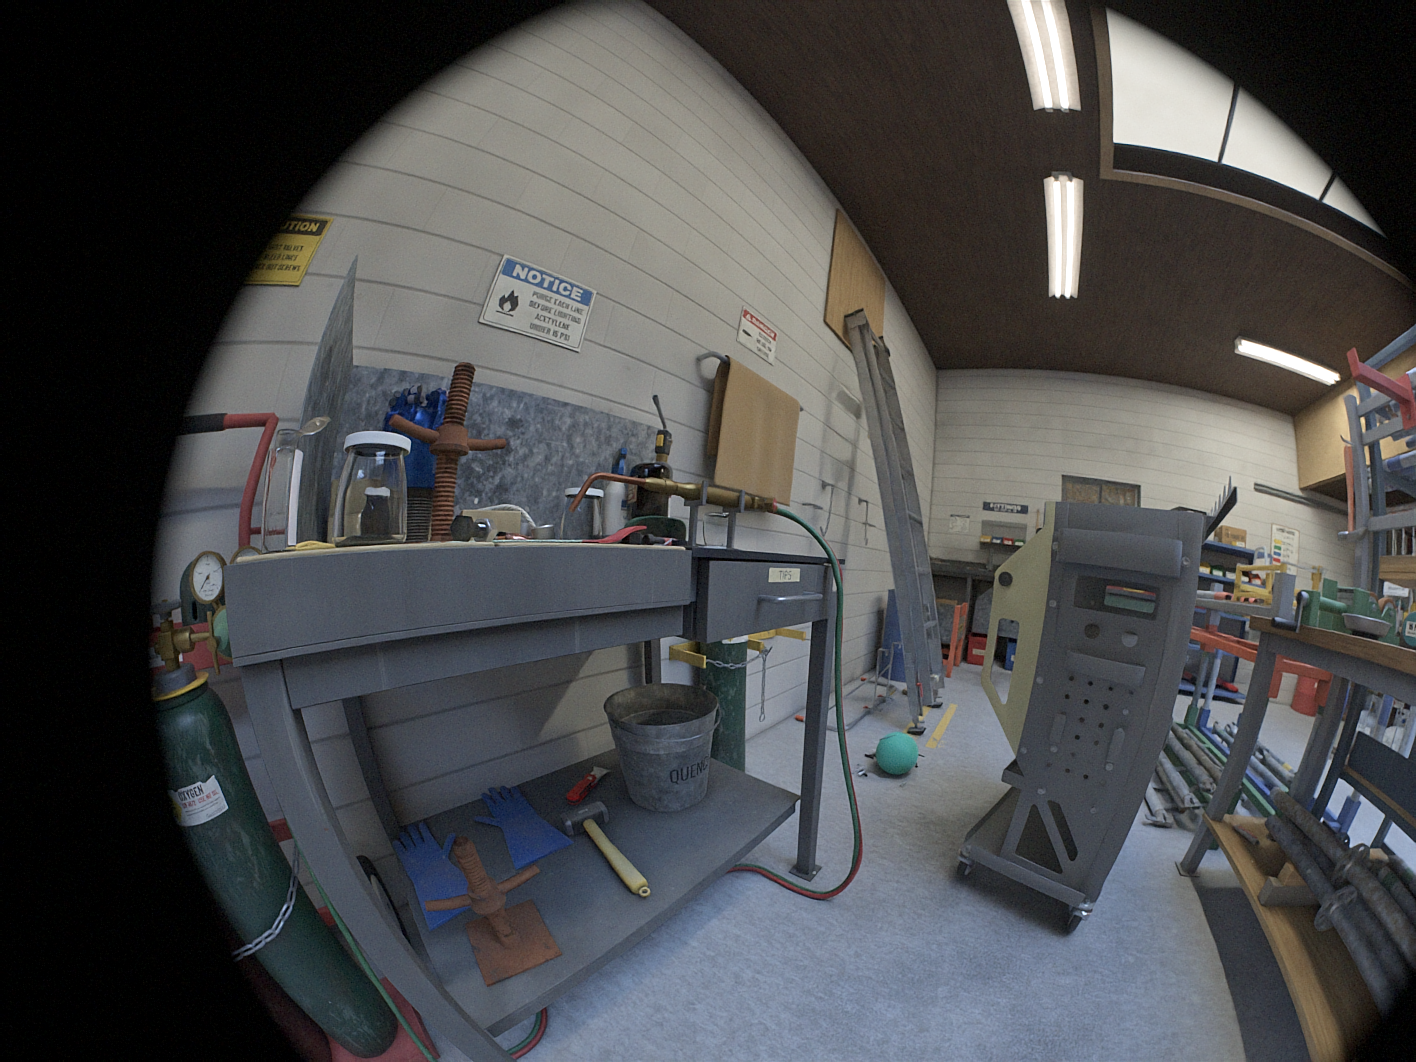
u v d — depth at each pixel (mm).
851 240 1732
